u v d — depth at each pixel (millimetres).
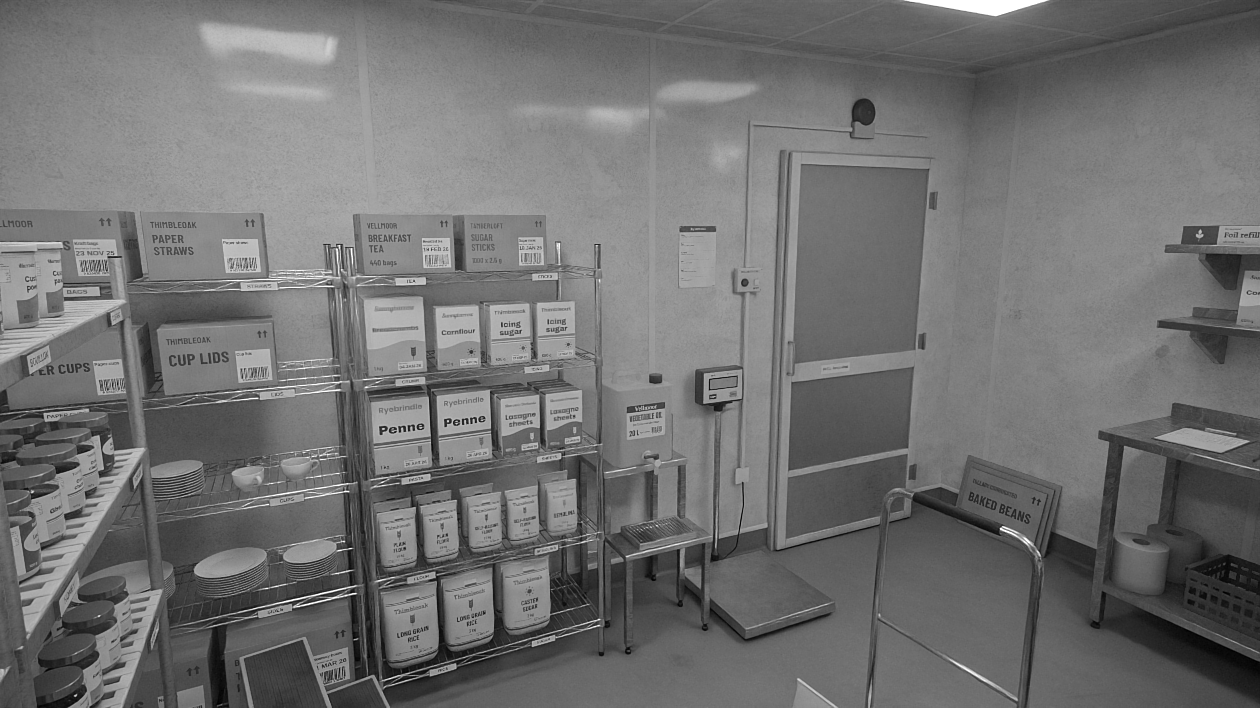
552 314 2577
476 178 2823
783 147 3471
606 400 3028
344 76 2556
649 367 3324
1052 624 3132
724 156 3327
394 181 2686
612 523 3373
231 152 2439
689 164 3249
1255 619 2666
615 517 3375
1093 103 3433
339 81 2551
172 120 2353
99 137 2277
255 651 2300
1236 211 2970
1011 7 2783
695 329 3410
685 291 3349
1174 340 3204
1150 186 3241
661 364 3354
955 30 3081
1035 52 3508
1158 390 3277
